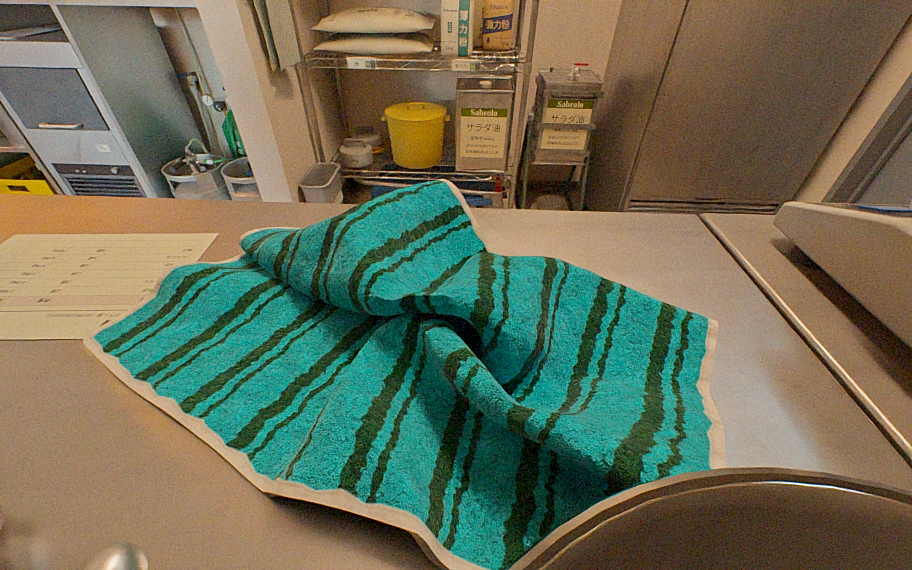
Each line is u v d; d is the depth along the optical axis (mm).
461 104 1588
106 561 135
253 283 282
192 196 1695
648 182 1459
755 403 229
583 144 1747
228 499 186
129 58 1541
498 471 193
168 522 178
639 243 354
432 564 167
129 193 1798
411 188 306
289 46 1315
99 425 213
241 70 1240
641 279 315
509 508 180
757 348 261
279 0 1238
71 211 386
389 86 1943
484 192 1850
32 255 329
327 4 1712
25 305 283
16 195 409
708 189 1467
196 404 218
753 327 276
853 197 1355
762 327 276
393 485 165
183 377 233
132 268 317
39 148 1590
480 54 1836
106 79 1447
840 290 307
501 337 207
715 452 162
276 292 281
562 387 229
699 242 357
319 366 239
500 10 1527
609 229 372
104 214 382
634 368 235
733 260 336
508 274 230
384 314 234
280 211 390
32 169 1954
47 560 166
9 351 252
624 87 1565
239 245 345
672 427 176
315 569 165
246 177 1766
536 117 1778
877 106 1231
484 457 198
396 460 174
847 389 243
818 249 309
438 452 195
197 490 188
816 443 210
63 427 212
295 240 275
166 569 164
